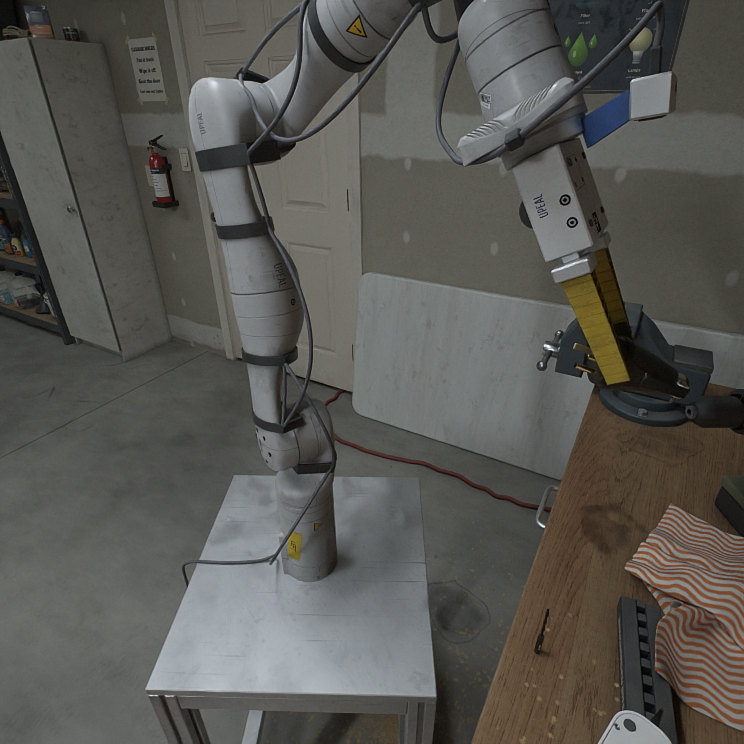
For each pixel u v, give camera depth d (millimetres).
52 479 2141
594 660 544
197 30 2239
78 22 2590
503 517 1922
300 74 499
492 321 2037
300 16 439
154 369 3030
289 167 2305
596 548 680
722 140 1470
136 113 2658
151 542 1826
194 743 754
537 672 533
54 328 3345
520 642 562
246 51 2157
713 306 1666
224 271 2839
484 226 1950
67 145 2522
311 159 2226
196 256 2908
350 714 1305
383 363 2377
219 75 2285
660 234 1655
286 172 2326
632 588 624
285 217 2442
